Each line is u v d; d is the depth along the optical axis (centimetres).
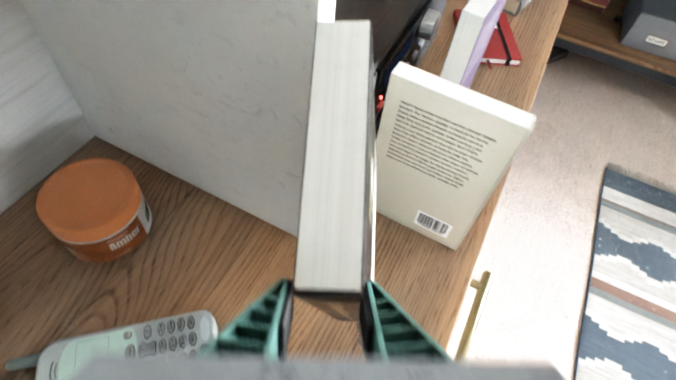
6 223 41.9
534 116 30.7
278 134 32.4
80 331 36.7
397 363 7.1
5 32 35.9
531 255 137.0
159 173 46.9
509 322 123.4
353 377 6.8
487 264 133.8
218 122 35.1
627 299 130.1
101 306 38.0
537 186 153.8
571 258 137.5
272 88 28.9
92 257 39.3
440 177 37.6
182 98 35.0
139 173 46.6
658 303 130.2
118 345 34.1
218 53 28.9
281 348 12.9
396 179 40.7
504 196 150.0
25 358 33.6
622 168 162.3
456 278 42.4
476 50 43.0
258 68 28.2
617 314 127.0
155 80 34.9
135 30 31.4
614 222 146.7
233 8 25.4
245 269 41.1
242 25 26.1
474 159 34.2
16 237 41.2
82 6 32.3
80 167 39.6
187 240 42.4
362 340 14.1
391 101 34.1
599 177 158.7
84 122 47.1
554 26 70.1
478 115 31.1
